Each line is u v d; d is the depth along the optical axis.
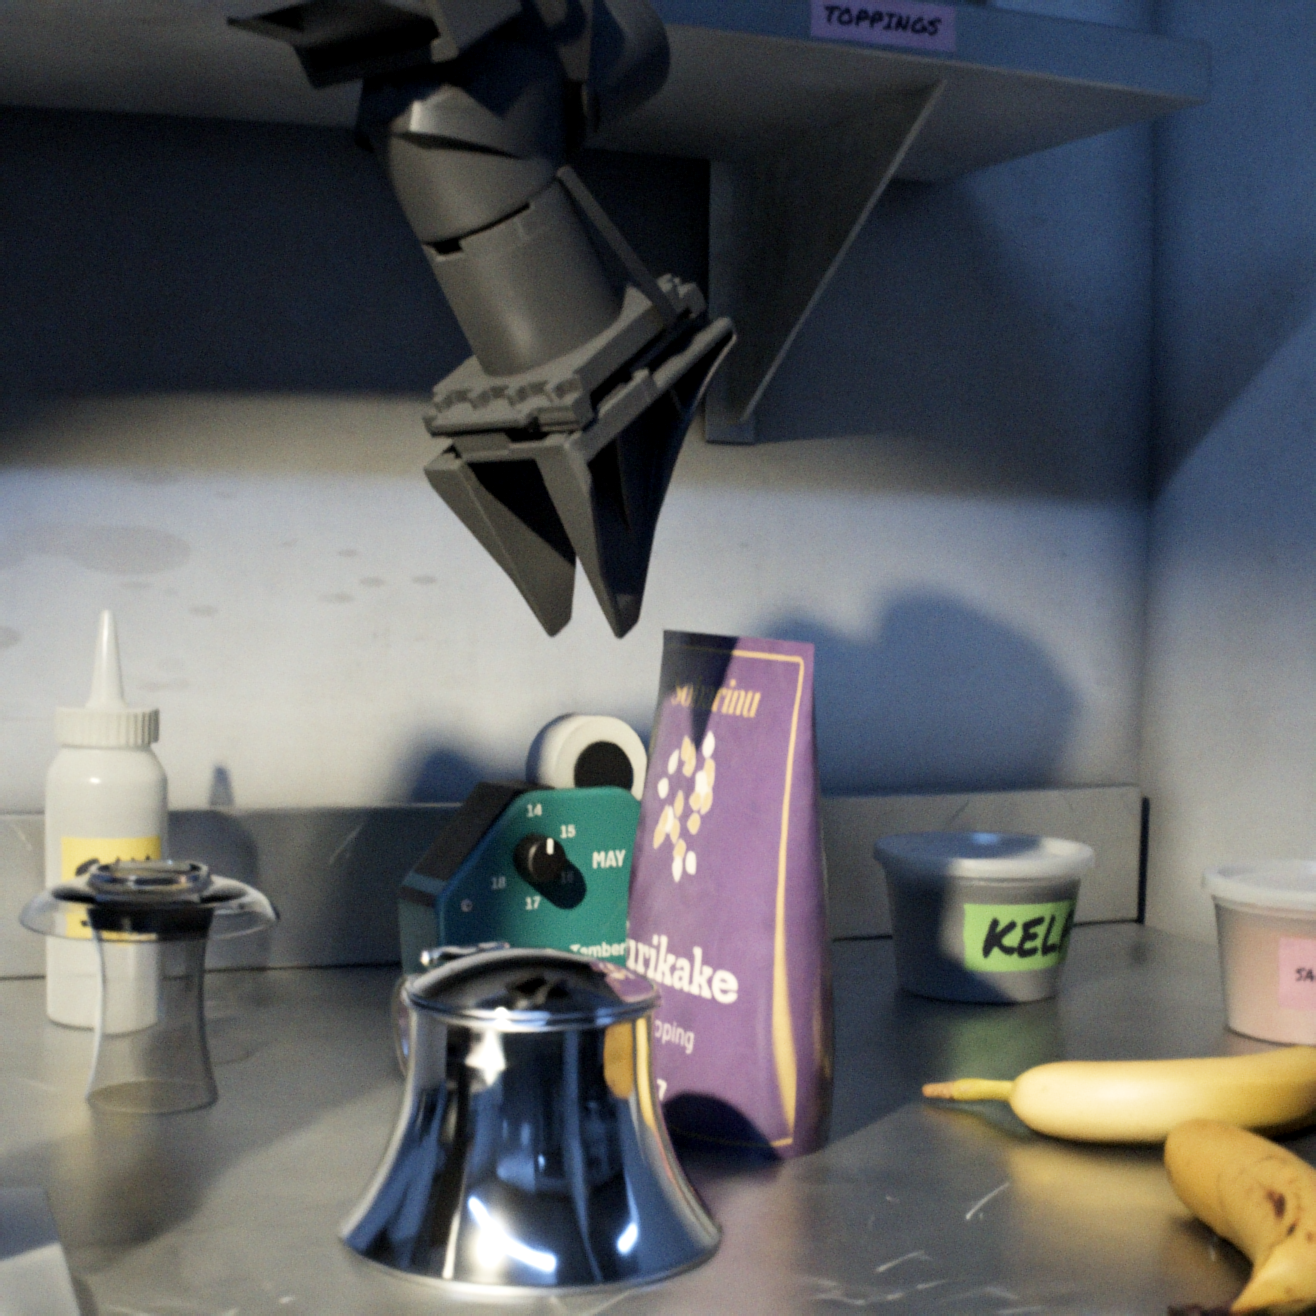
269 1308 0.622
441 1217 0.657
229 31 0.928
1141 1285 0.655
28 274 1.096
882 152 1.060
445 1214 0.657
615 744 0.994
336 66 0.720
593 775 0.988
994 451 1.319
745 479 1.256
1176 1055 0.974
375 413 1.171
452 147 0.706
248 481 1.146
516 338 0.740
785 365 1.262
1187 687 1.323
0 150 1.086
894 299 1.288
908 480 1.297
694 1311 0.631
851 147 1.092
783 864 0.790
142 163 1.115
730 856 0.802
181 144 1.122
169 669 1.135
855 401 1.281
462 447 0.758
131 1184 0.740
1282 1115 0.810
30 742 1.109
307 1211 0.719
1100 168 1.339
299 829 1.138
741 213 1.226
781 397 1.263
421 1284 0.648
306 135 1.148
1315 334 1.201
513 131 0.713
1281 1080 0.812
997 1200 0.748
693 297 0.770
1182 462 1.328
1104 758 1.361
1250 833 1.260
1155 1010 1.074
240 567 1.147
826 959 0.804
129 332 1.118
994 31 0.977
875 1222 0.722
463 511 0.780
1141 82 1.009
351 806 1.151
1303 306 1.211
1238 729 1.273
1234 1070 0.810
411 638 1.185
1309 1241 0.617
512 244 0.724
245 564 1.148
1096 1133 0.811
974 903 1.077
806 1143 0.804
